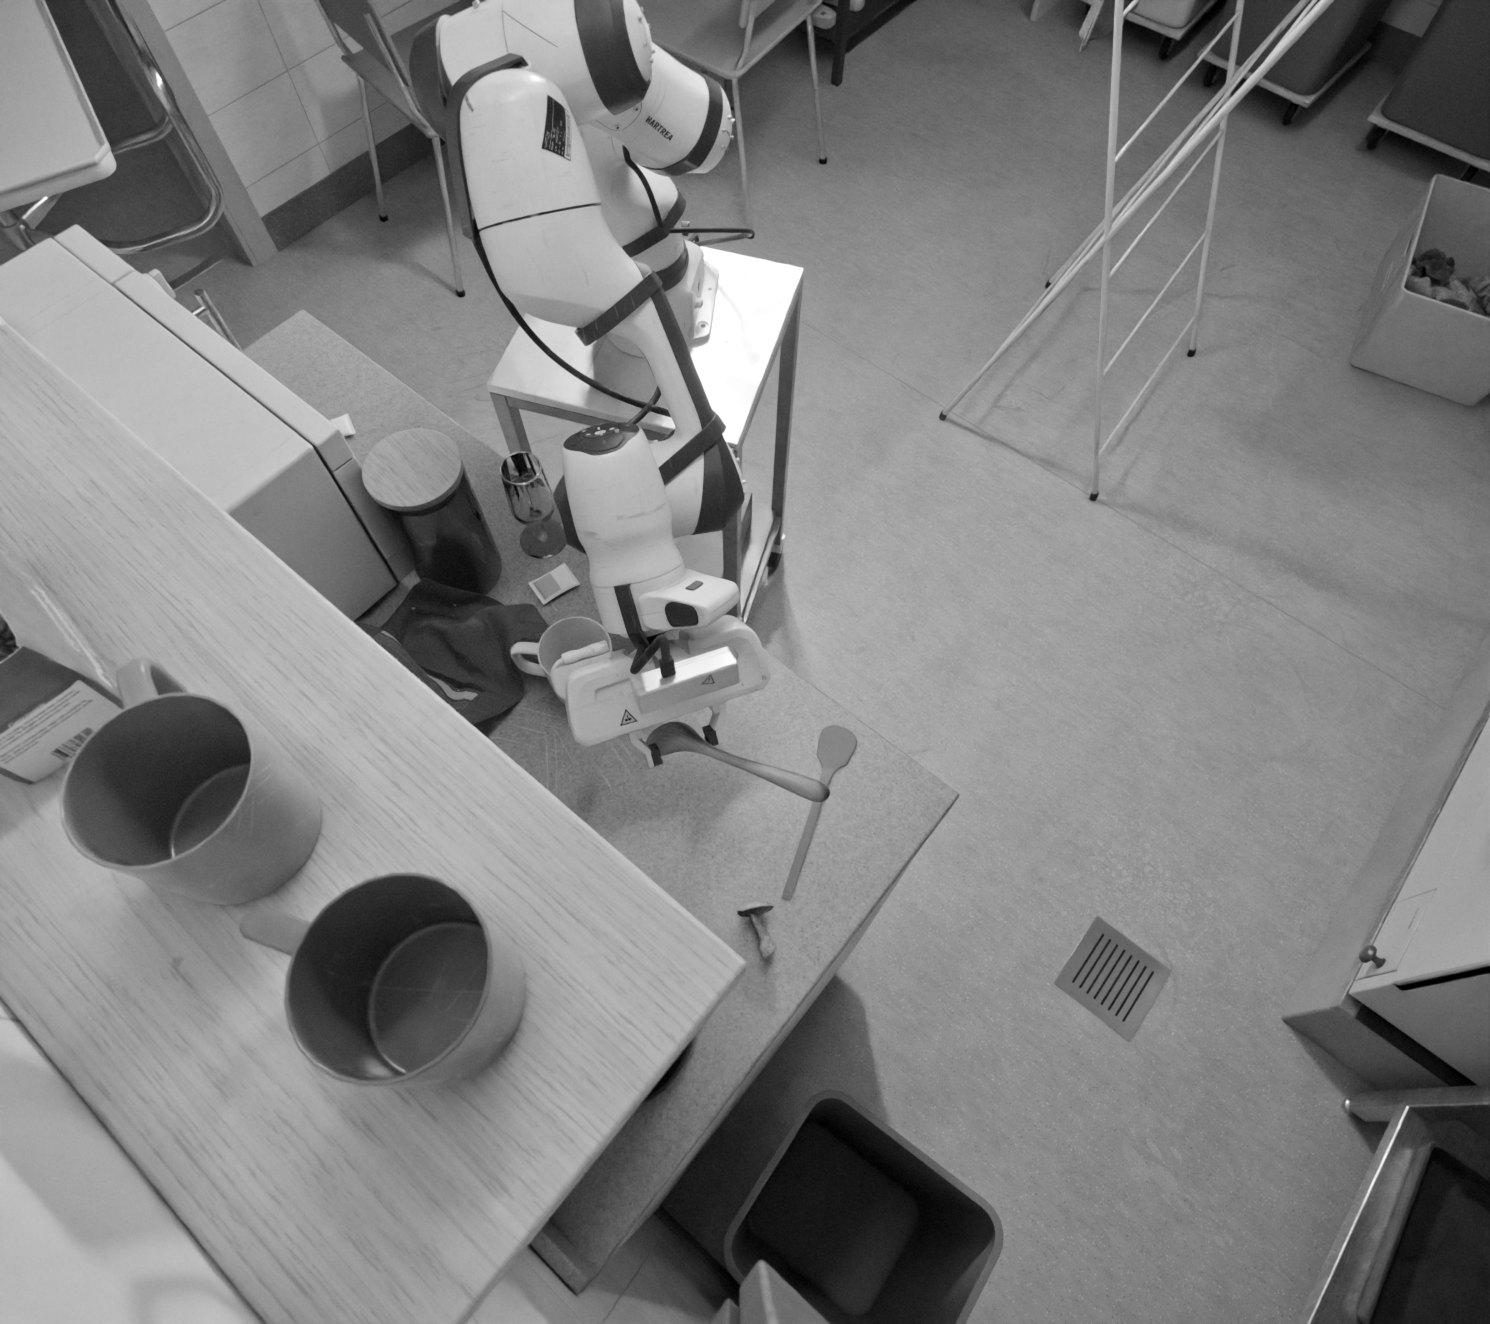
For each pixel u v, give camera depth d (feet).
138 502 1.856
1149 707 6.819
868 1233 5.307
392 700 1.671
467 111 2.464
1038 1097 5.651
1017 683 6.892
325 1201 1.324
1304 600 7.244
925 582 7.273
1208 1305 5.192
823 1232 5.306
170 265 8.719
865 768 3.444
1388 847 6.118
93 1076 1.392
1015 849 6.333
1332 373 8.301
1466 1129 5.010
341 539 3.314
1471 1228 4.798
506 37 2.562
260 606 1.754
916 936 6.067
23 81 4.747
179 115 4.889
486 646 3.536
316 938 1.253
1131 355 8.366
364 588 3.569
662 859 3.283
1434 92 8.868
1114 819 6.437
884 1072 5.702
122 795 1.429
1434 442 7.964
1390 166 9.582
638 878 1.534
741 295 4.778
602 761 3.443
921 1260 4.864
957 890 6.204
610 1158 2.866
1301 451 7.901
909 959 6.002
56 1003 1.437
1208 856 6.329
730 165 9.457
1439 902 5.012
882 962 5.991
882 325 8.492
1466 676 6.895
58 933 1.483
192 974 1.458
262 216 8.505
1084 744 6.683
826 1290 5.183
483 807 1.585
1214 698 6.858
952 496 7.645
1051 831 6.393
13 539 1.814
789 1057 5.733
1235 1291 5.223
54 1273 1.039
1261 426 8.018
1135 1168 5.488
